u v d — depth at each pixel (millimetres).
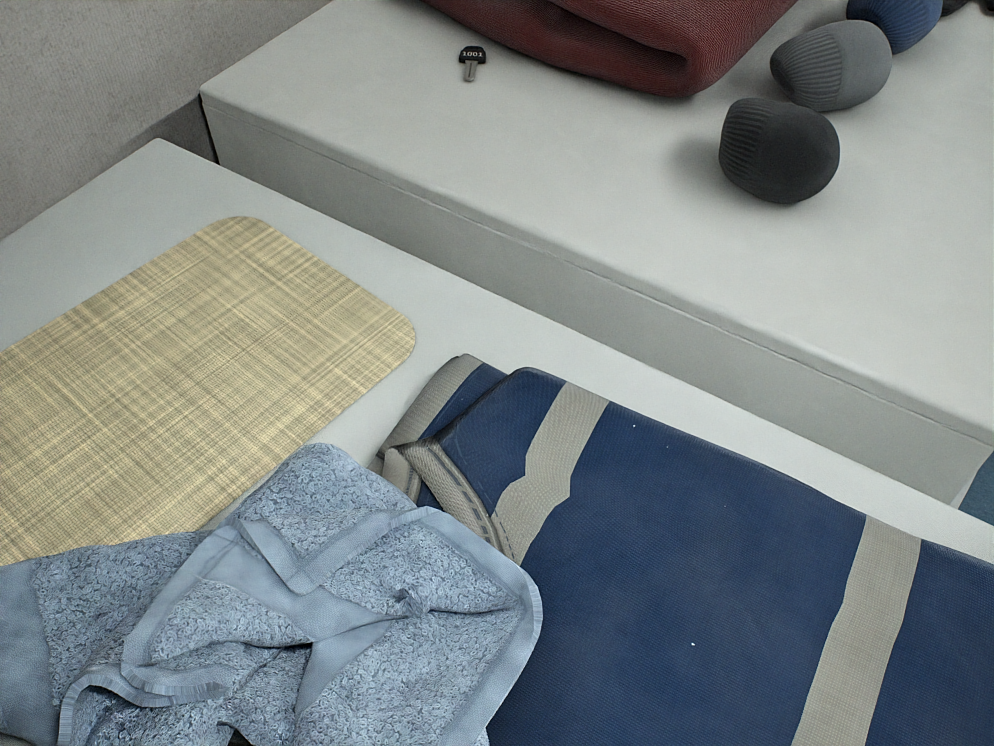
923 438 517
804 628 370
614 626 374
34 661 351
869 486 434
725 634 369
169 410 459
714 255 572
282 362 481
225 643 331
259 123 681
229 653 328
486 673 334
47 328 496
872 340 524
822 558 385
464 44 739
